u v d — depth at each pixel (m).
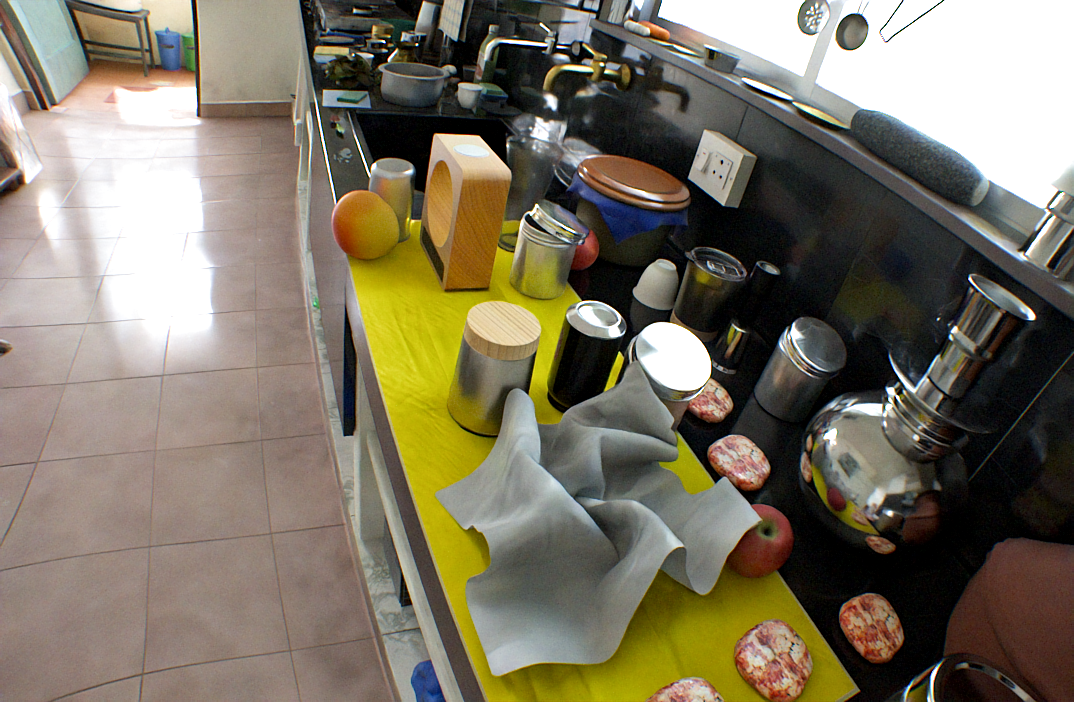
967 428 0.472
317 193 1.312
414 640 1.082
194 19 2.872
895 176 0.676
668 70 1.072
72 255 1.874
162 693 0.929
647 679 0.447
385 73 1.436
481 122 1.527
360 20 2.143
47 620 0.969
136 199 2.295
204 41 2.954
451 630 0.482
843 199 0.766
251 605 1.132
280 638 1.097
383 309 0.752
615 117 1.251
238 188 2.567
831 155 0.773
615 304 0.900
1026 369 0.552
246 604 1.130
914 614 0.551
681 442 0.689
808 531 0.621
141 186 2.396
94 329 1.616
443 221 0.865
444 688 0.724
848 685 0.469
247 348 1.752
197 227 2.225
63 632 0.960
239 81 3.201
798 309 0.865
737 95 0.910
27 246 1.849
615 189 0.903
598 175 0.922
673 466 0.654
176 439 1.405
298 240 2.315
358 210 0.757
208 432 1.458
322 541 1.317
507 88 1.755
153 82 3.633
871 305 0.745
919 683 0.337
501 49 1.778
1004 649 0.376
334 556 1.296
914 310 0.684
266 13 3.015
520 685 0.421
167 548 1.162
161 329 1.706
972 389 0.501
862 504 0.525
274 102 3.390
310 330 1.898
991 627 0.395
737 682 0.458
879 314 0.734
